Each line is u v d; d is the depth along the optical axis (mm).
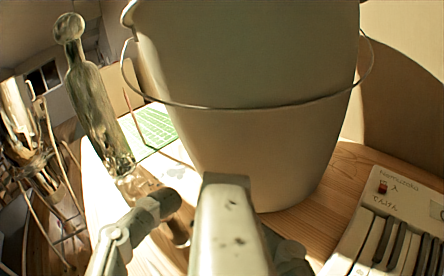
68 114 4111
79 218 1093
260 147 149
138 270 177
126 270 59
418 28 120
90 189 326
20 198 997
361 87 262
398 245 94
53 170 807
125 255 69
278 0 81
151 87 1157
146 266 183
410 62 163
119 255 61
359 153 285
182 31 105
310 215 213
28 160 582
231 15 90
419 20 111
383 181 167
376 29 187
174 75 134
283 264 71
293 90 116
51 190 738
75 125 3332
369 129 282
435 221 85
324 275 110
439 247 60
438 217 85
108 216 260
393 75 200
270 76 111
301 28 91
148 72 1077
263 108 122
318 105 127
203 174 64
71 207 1201
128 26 170
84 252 828
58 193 782
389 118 237
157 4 99
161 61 134
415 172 199
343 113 154
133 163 356
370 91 251
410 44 148
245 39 98
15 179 552
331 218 199
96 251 58
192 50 112
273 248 82
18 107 492
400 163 230
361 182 231
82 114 257
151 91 1197
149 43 131
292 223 210
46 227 976
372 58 135
